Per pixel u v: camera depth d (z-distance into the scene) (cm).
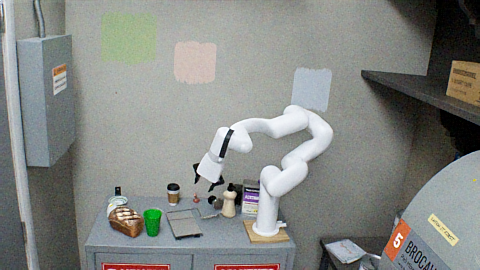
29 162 131.0
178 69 179.8
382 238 195.7
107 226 165.8
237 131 153.9
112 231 162.5
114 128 184.5
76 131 182.5
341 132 200.4
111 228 164.6
